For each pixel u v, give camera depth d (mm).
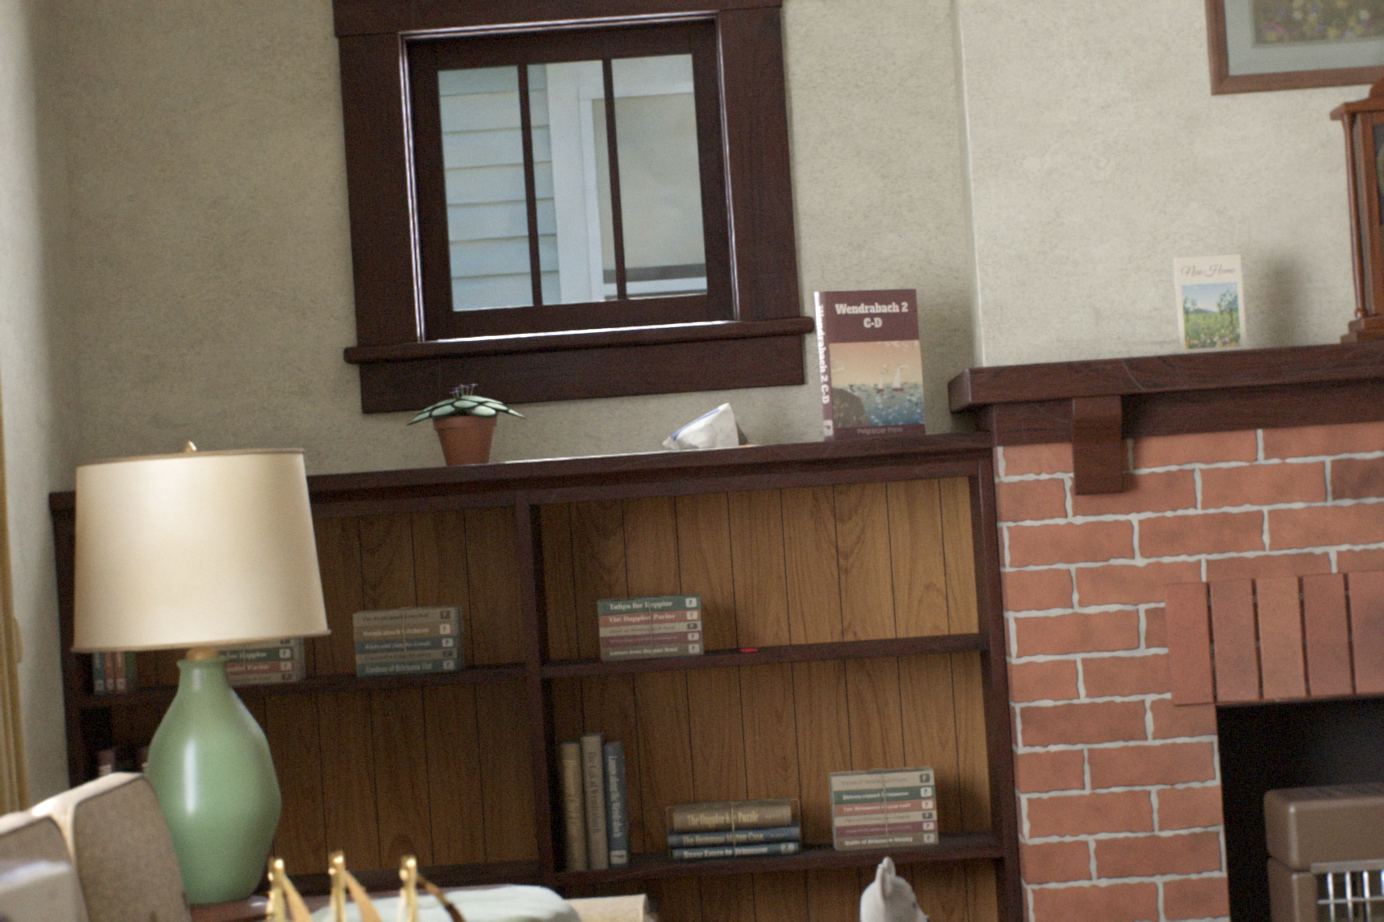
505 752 5896
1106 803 5491
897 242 5934
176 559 4457
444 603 5902
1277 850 5311
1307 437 5496
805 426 5931
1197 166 5696
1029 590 5500
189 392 5952
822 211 5937
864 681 5886
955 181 5934
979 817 5879
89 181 5962
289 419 5948
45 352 5676
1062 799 5493
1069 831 5492
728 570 5894
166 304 5955
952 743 5882
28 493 5468
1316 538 5493
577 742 5739
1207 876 5486
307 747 5902
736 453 5595
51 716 5532
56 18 5960
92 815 3726
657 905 5774
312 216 5953
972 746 5881
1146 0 5703
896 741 5883
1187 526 5497
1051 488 5502
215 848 4536
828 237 5936
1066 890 5490
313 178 5954
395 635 5711
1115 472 5461
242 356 5951
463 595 5902
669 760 5890
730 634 5892
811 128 5940
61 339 5817
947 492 5889
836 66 5941
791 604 5891
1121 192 5698
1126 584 5497
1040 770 5494
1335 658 5477
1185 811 5489
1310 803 5192
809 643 5889
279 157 5956
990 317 5698
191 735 4547
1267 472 5496
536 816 5615
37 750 5408
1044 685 5497
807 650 5616
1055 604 5498
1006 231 5700
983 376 5407
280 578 4514
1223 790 5747
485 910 3802
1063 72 5703
